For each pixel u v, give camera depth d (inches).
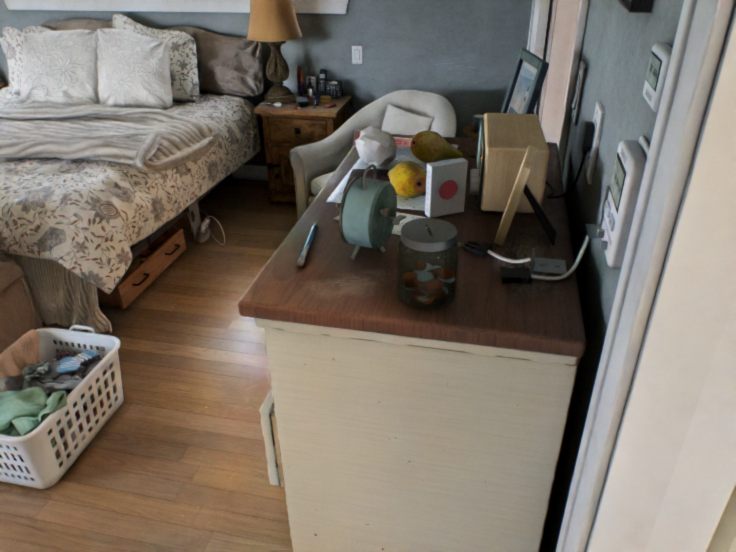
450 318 29.52
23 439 77.07
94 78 154.96
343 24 155.58
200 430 93.49
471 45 151.26
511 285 32.07
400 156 49.74
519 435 32.55
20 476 86.06
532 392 30.88
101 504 81.86
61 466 85.24
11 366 91.83
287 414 35.76
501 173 38.23
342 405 34.37
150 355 109.95
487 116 43.56
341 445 36.07
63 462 85.53
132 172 115.69
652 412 23.14
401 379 32.40
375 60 158.39
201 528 78.35
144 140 122.04
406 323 29.44
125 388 102.25
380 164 46.49
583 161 38.24
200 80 162.46
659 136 20.09
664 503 25.34
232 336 114.57
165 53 148.43
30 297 108.24
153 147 121.38
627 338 22.25
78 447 88.55
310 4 154.22
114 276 105.91
